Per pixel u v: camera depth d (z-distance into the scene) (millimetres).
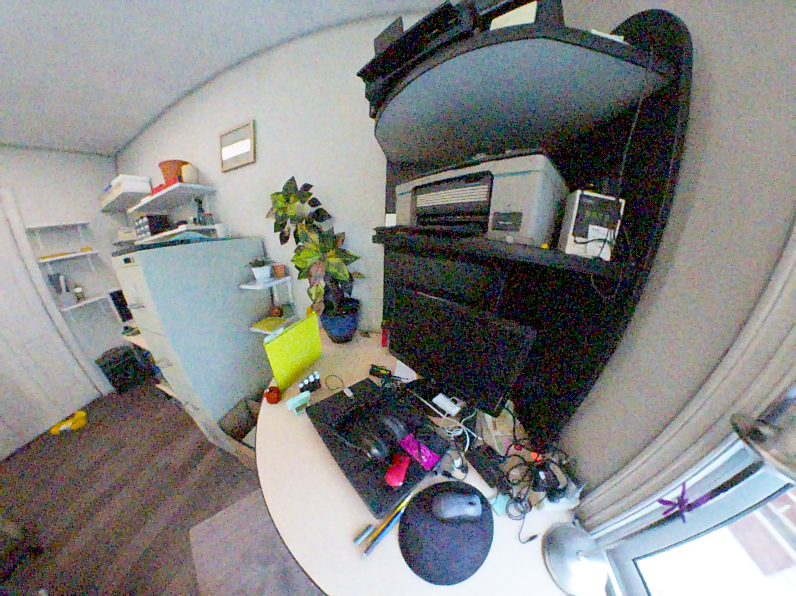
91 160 710
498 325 442
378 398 615
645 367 242
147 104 579
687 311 171
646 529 125
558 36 112
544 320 522
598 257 235
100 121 494
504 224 304
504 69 193
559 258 254
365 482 371
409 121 400
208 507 691
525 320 640
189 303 654
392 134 473
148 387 1353
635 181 201
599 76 141
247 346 1021
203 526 601
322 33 491
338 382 745
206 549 518
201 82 604
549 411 434
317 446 489
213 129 759
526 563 229
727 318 112
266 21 385
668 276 203
